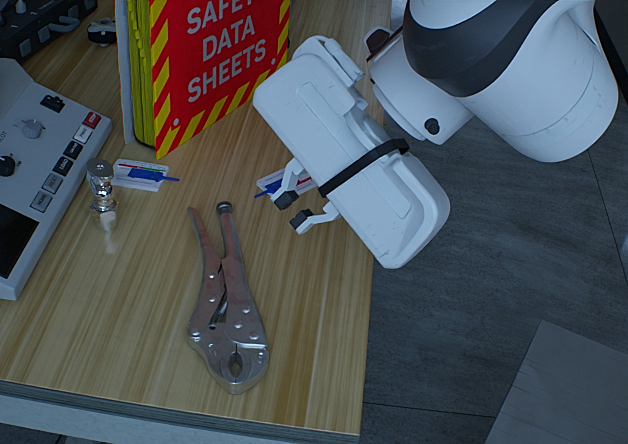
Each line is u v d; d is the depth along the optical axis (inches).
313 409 24.50
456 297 71.51
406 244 24.80
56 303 27.01
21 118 31.72
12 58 38.76
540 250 77.80
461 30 17.48
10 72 34.02
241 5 34.55
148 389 24.50
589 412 34.20
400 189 24.77
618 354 37.15
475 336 67.85
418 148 90.33
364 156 24.55
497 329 68.72
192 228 30.82
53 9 41.12
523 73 18.21
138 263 28.99
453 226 79.61
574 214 83.07
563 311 71.15
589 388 35.33
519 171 88.54
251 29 36.12
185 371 25.23
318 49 25.77
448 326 68.55
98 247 29.48
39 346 25.40
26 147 30.76
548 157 21.22
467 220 80.58
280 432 24.19
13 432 55.77
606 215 83.47
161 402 24.16
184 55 32.51
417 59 18.83
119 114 36.89
